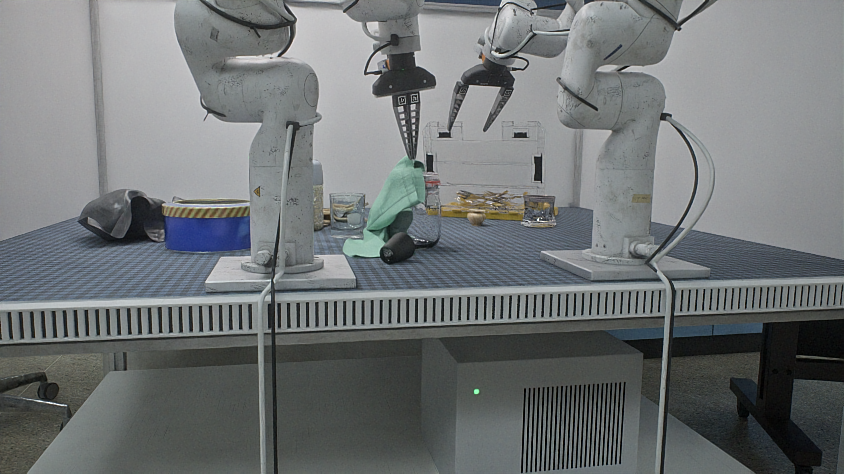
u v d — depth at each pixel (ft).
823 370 6.521
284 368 6.860
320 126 6.973
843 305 3.375
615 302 3.112
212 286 2.849
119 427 5.363
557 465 4.344
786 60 4.435
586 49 3.169
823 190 4.141
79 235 4.641
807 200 4.271
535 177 5.810
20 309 2.573
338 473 4.650
